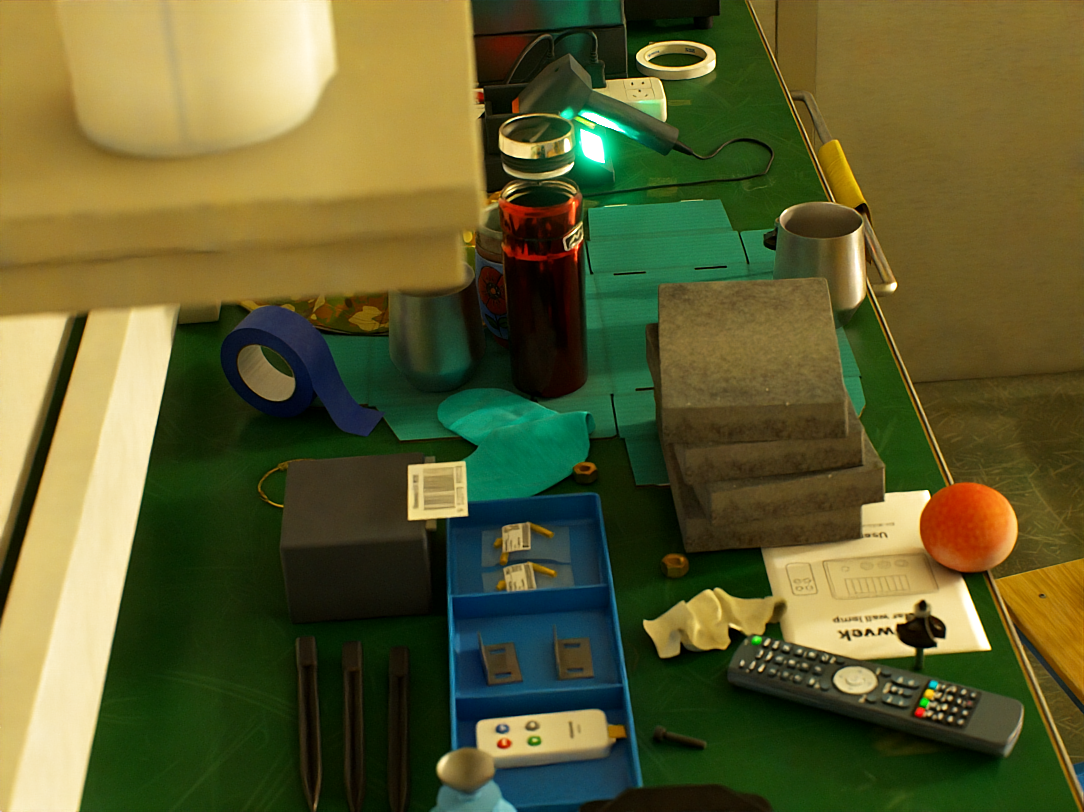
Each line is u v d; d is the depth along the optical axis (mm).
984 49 3015
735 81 2400
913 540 1582
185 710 1448
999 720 1363
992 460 3110
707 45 2504
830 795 1339
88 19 797
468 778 1233
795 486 1544
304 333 1747
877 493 1561
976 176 3126
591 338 1878
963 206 3152
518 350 1772
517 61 2254
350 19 944
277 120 828
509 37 2355
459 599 1508
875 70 3024
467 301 1764
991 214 3162
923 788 1340
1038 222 3174
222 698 1458
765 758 1373
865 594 1525
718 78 2411
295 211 780
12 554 1294
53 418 1444
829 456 1545
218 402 1818
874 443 1705
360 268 806
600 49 2369
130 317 1503
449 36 918
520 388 1794
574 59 2168
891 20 2983
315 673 1455
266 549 1616
